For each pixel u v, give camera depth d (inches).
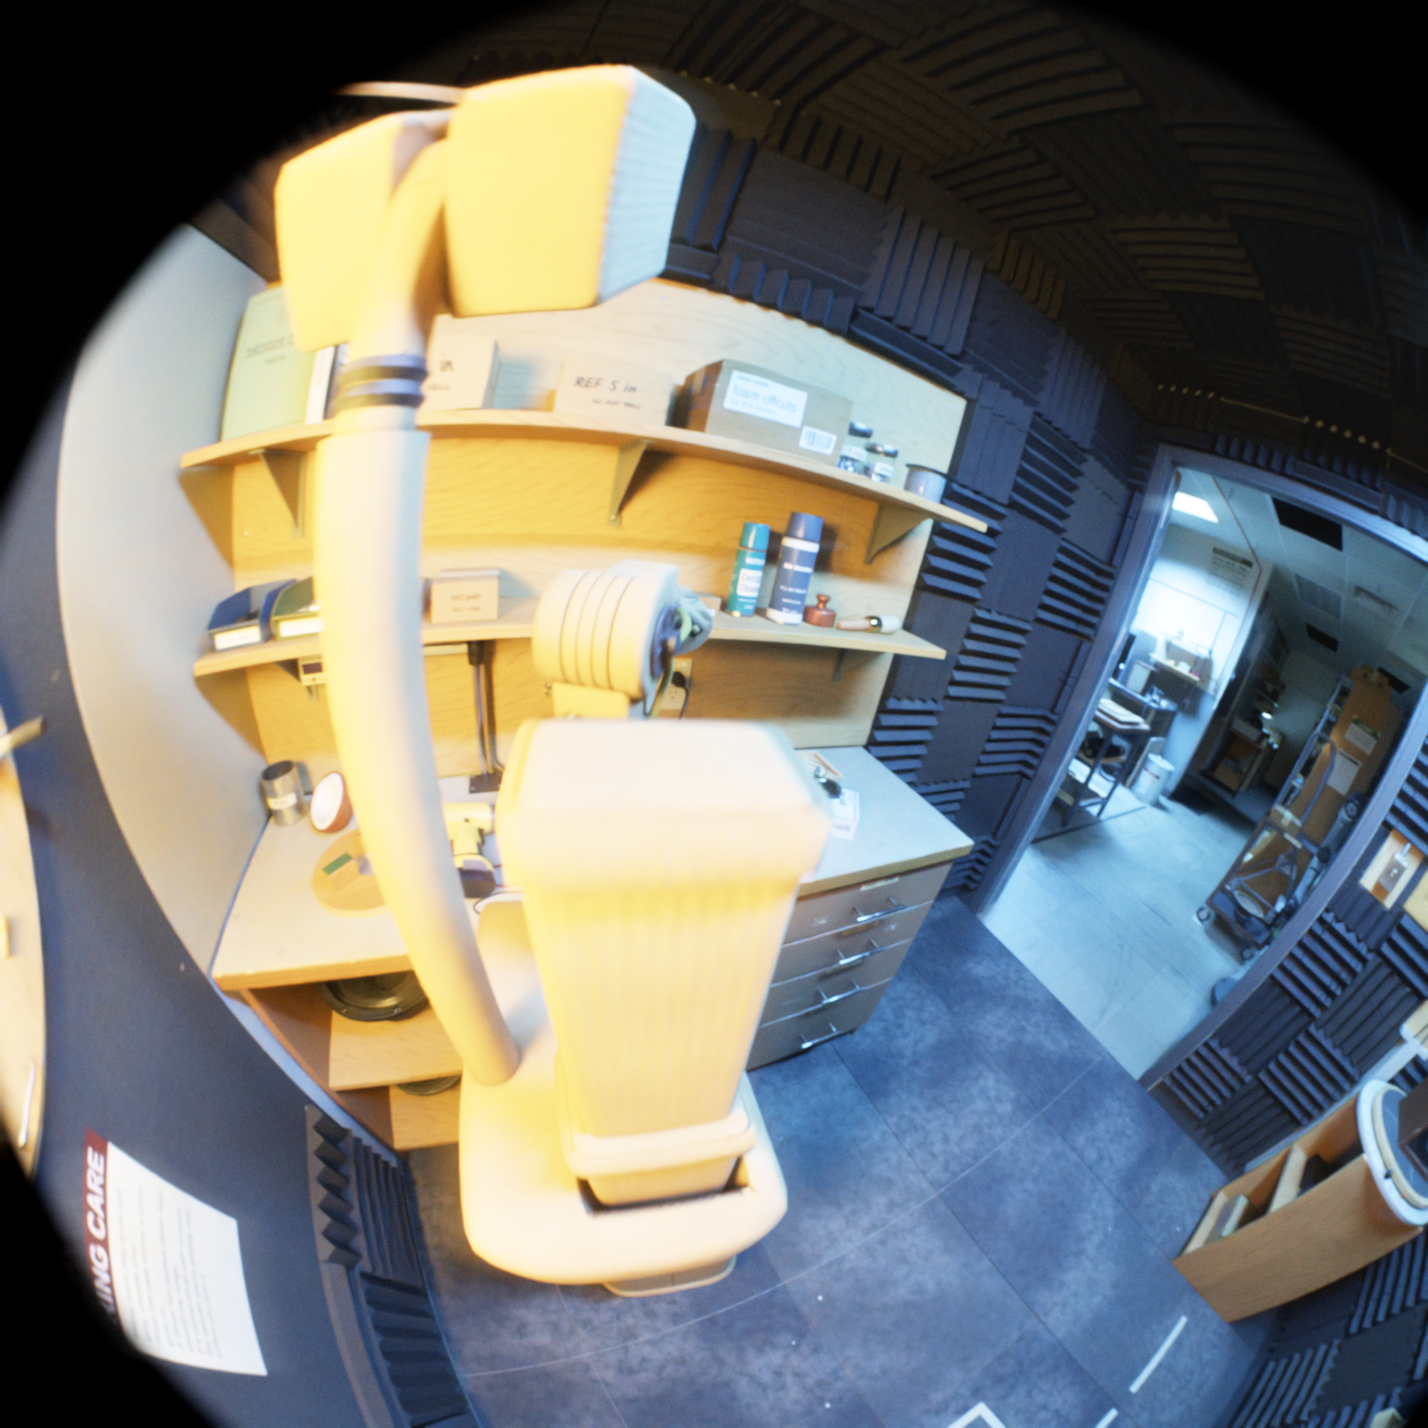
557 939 6.11
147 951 8.41
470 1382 16.02
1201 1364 20.22
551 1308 25.48
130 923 7.54
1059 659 64.39
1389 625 86.43
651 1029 7.98
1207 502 104.88
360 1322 10.60
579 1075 8.26
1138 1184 44.49
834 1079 54.56
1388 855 30.44
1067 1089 57.53
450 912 10.04
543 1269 9.84
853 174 17.09
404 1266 19.75
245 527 14.92
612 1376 21.57
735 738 7.51
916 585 45.94
